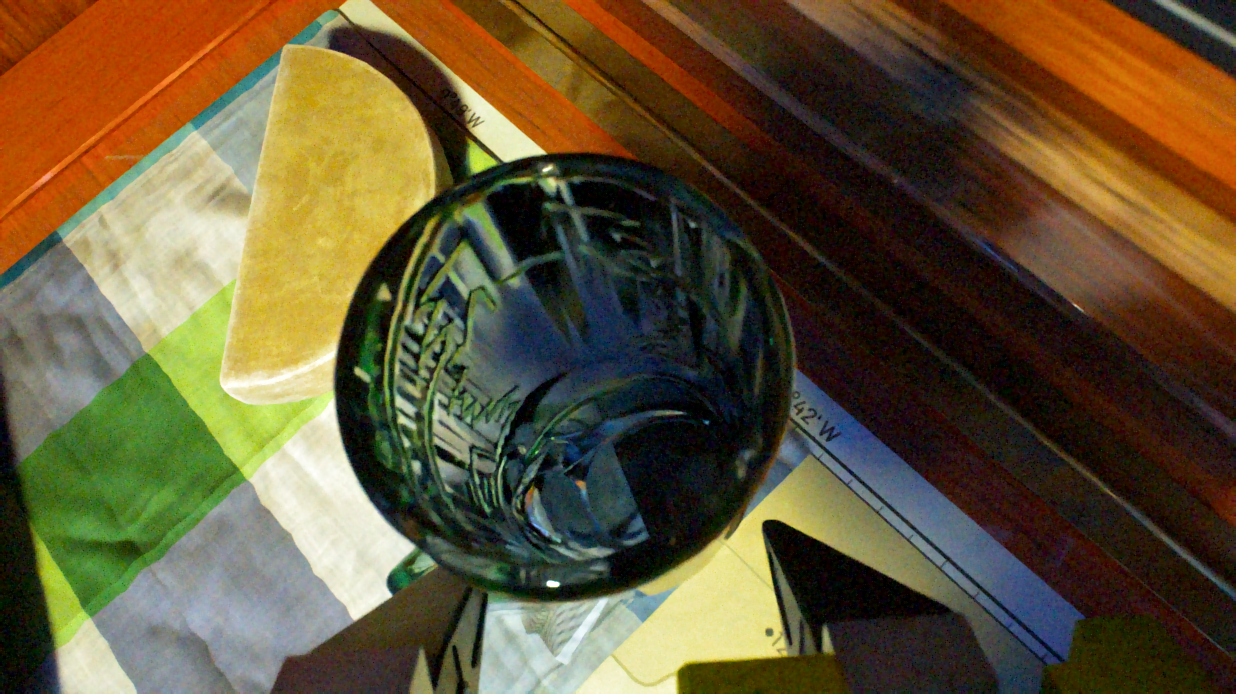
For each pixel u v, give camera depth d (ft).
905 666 0.410
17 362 1.061
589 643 0.855
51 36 1.270
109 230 1.111
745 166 1.030
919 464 0.888
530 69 1.124
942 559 0.853
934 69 0.366
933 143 0.390
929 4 0.373
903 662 0.413
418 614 0.537
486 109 1.110
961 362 0.909
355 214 0.958
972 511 0.865
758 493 0.888
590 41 1.123
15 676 0.926
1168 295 0.345
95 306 1.074
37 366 1.055
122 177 1.138
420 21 1.175
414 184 0.964
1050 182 0.352
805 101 0.441
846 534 0.873
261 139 1.129
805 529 0.880
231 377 0.914
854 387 0.924
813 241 0.985
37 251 1.115
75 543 0.970
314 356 0.912
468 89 1.125
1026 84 0.353
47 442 1.017
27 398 1.041
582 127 1.082
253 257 0.954
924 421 0.902
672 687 0.846
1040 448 0.875
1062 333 0.864
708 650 0.853
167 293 1.067
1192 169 0.332
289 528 0.942
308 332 0.920
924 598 0.502
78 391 1.036
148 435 1.004
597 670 0.861
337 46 1.165
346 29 1.173
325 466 0.961
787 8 0.404
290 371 0.910
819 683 0.363
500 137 1.093
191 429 0.999
